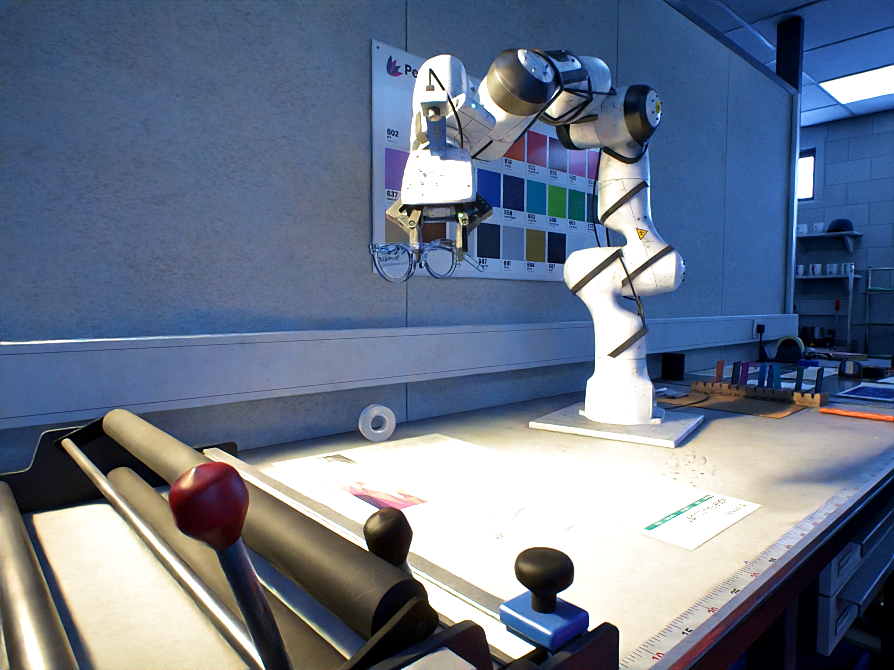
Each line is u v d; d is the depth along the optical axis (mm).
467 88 873
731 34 3170
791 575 578
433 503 778
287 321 1114
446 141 792
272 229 1085
